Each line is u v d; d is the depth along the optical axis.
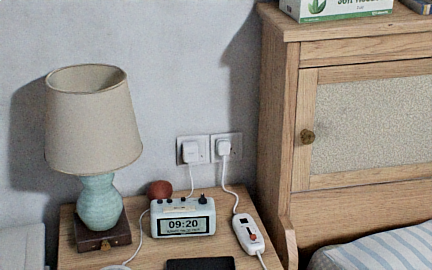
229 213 1.532
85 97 1.209
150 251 1.400
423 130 1.470
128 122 1.283
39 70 1.405
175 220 1.411
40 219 1.579
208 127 1.565
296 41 1.270
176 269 1.333
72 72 1.339
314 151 1.430
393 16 1.342
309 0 1.283
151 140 1.546
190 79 1.494
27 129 1.462
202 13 1.426
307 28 1.270
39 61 1.395
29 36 1.366
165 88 1.490
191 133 1.562
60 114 1.230
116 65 1.438
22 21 1.349
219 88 1.522
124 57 1.433
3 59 1.377
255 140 1.613
